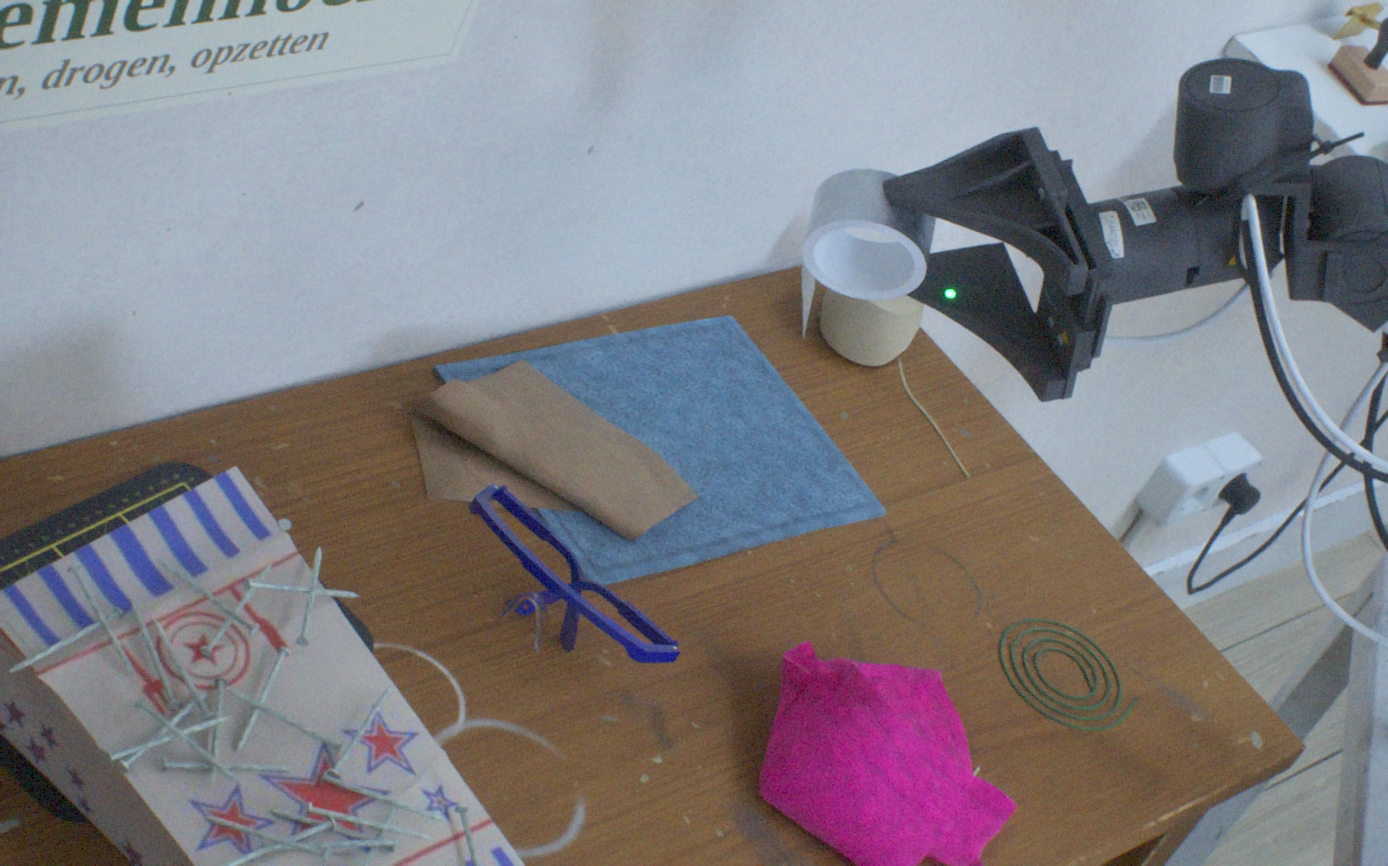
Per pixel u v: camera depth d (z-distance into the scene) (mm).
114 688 1363
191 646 1395
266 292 1627
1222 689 1852
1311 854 3012
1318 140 1462
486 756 1555
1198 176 1462
